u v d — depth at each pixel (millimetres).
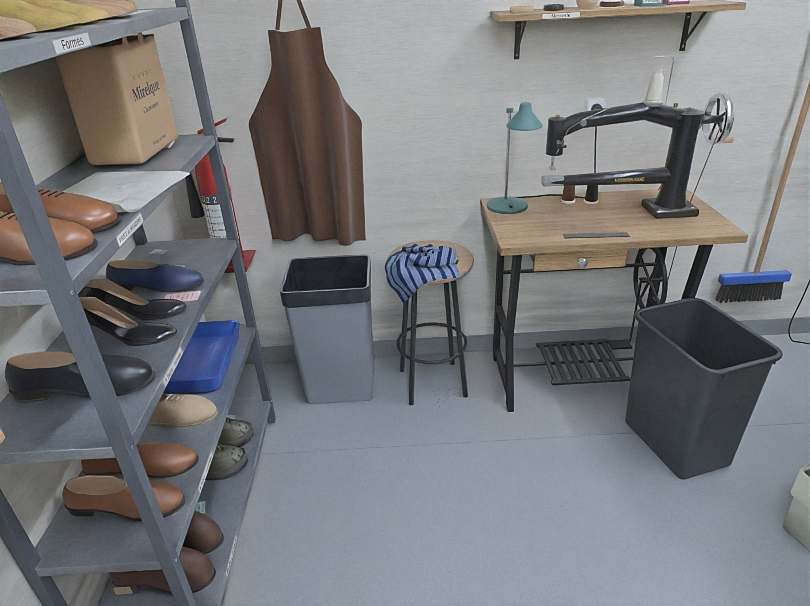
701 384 1804
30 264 1023
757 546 1791
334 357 2331
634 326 2704
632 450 2157
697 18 2045
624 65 2117
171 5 1968
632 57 2104
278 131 2159
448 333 2550
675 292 2621
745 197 2397
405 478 2088
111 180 1424
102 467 1495
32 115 1433
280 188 2251
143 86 1515
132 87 1458
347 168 2192
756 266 2490
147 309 1522
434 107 2169
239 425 2081
